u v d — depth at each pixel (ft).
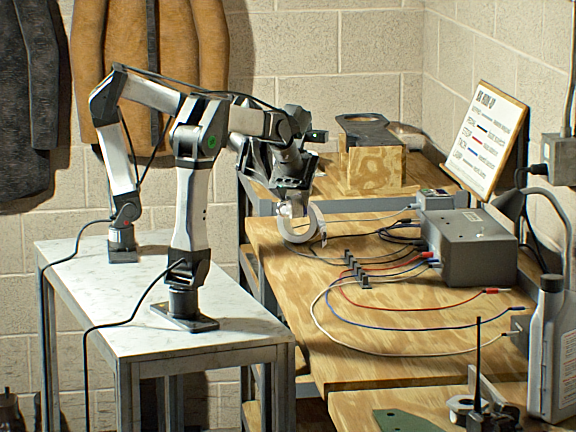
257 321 10.278
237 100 11.786
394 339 10.166
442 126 14.995
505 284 11.365
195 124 10.243
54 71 14.759
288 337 9.990
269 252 12.322
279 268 11.862
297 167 11.112
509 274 11.348
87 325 10.545
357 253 12.269
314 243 12.574
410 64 15.706
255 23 15.371
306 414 15.878
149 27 14.778
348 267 11.828
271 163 11.653
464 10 13.981
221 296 10.846
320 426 13.836
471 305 10.888
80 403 16.098
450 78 14.597
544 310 8.566
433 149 15.406
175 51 14.966
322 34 15.497
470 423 7.844
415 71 15.740
